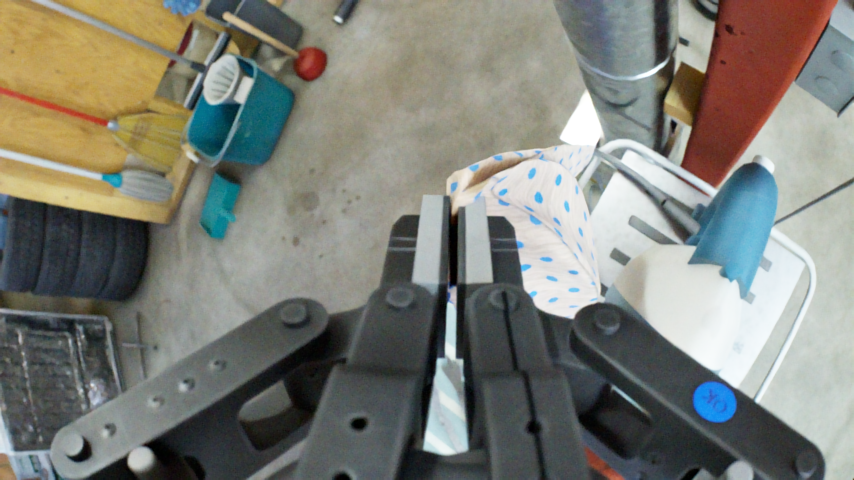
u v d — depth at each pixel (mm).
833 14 172
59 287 1737
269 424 82
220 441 67
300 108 1785
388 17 1667
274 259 1726
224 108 1809
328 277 1601
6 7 991
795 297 918
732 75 310
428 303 85
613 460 72
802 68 238
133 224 2078
